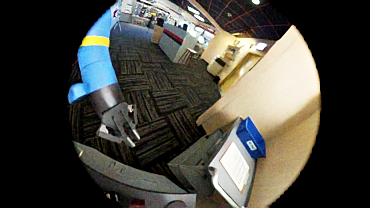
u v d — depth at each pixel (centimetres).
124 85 113.8
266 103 69.0
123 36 214.1
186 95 193.5
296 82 41.3
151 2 357.9
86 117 50.7
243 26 206.7
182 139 119.1
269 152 51.3
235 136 57.1
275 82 58.8
